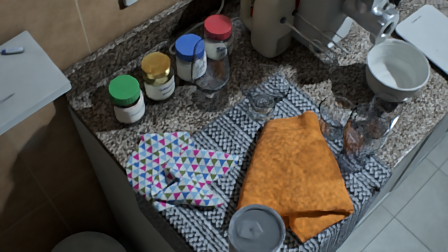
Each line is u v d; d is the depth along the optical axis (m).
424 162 2.059
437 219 1.913
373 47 1.108
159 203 0.968
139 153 1.040
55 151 1.236
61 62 1.044
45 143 1.186
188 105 1.112
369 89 1.143
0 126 0.793
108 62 1.122
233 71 1.166
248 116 1.096
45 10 0.917
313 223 0.931
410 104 1.121
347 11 1.072
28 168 1.201
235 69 1.170
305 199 0.931
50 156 1.235
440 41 1.210
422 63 1.096
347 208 0.944
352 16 1.069
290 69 1.172
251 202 0.944
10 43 0.895
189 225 0.955
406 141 1.065
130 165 1.025
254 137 1.067
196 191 0.970
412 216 1.922
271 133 1.031
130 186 1.080
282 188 0.953
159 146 1.045
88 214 1.578
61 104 1.135
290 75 1.162
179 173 1.008
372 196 1.012
